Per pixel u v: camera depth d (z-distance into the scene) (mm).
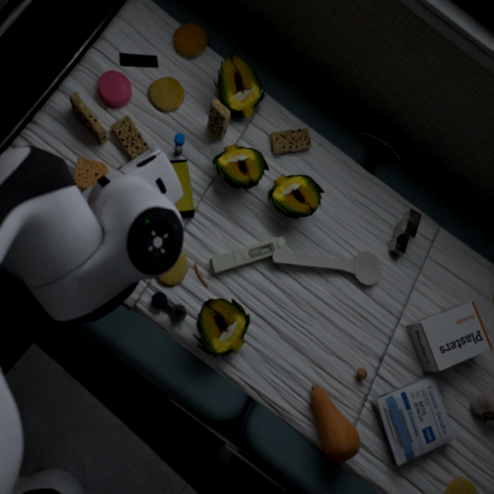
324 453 848
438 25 759
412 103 968
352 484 847
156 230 496
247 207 920
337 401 871
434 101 934
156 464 953
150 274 503
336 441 793
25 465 908
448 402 917
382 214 980
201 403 824
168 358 827
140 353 820
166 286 851
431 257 981
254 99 940
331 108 1115
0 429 348
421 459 881
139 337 825
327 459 847
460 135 964
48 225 471
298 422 847
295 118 988
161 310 840
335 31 937
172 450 1416
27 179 452
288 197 892
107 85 891
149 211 491
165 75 945
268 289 891
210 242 887
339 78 1027
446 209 1019
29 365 946
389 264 957
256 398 842
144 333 828
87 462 929
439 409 879
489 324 974
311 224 940
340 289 922
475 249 1011
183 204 873
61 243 482
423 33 836
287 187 907
